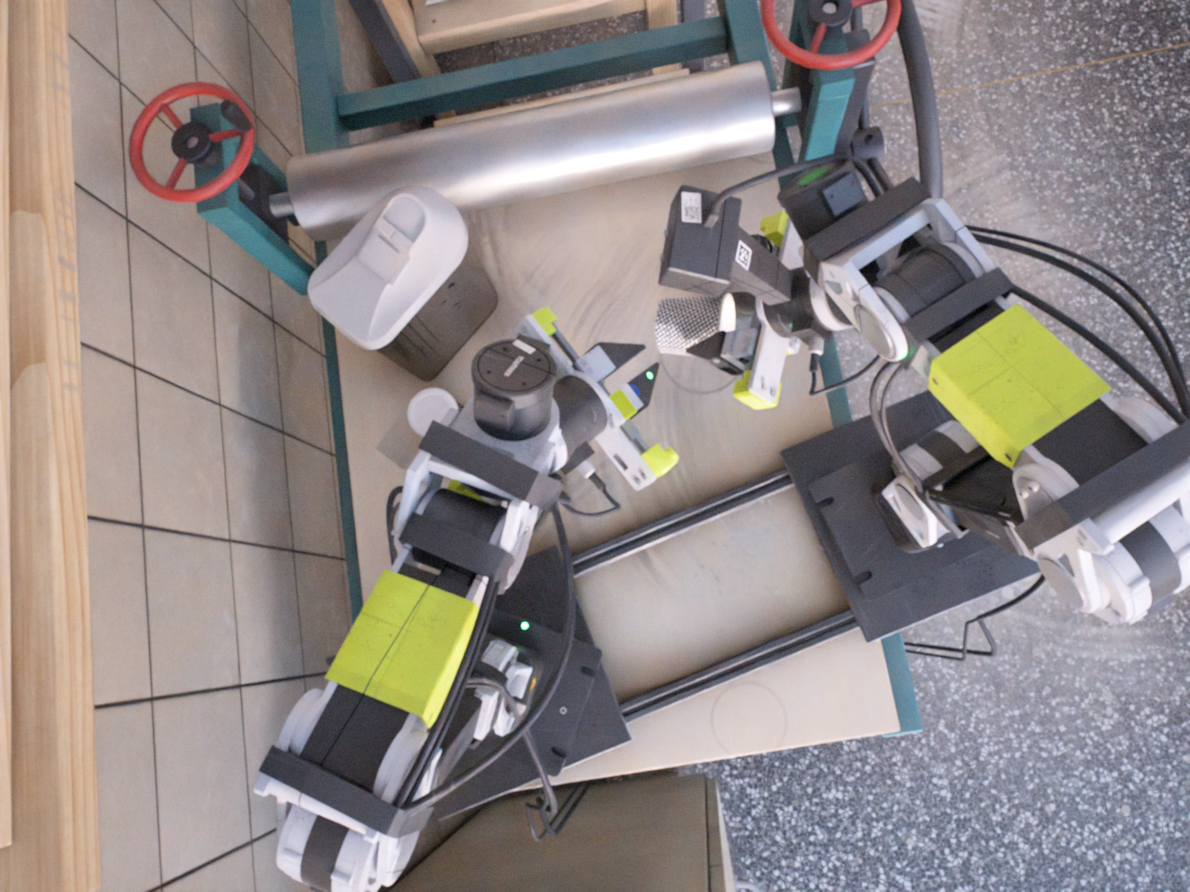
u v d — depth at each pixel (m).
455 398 0.977
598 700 0.873
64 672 0.363
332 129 1.104
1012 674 1.703
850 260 0.590
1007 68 1.944
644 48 1.104
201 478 0.916
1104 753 1.660
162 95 0.833
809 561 0.904
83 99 0.830
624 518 0.932
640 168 0.920
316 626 1.125
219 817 0.839
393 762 0.510
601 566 0.920
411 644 0.551
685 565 0.916
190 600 0.856
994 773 1.672
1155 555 0.522
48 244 0.401
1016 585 1.734
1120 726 1.666
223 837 0.840
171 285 0.926
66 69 0.438
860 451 0.894
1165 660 1.680
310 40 1.132
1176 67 1.906
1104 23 1.942
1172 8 1.932
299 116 1.399
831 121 0.869
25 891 0.344
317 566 1.161
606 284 0.985
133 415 0.818
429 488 0.612
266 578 1.017
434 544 0.578
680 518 0.906
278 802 0.545
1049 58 1.939
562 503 0.667
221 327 1.018
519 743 0.864
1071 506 0.493
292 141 1.349
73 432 0.395
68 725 0.360
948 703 1.704
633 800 1.504
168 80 0.999
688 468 0.935
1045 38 1.949
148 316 0.873
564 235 1.001
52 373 0.388
